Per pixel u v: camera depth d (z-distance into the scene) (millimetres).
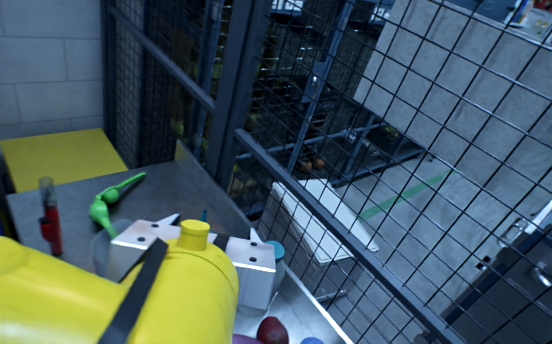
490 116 499
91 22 1532
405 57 590
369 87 654
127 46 1694
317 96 1926
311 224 1889
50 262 156
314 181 2215
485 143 527
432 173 3668
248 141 935
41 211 925
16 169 1417
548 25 4241
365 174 3276
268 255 295
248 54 849
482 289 1358
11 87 1491
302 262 1855
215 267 218
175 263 200
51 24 1444
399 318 2084
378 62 629
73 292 142
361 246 735
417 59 576
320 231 1866
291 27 1925
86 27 1532
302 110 2002
